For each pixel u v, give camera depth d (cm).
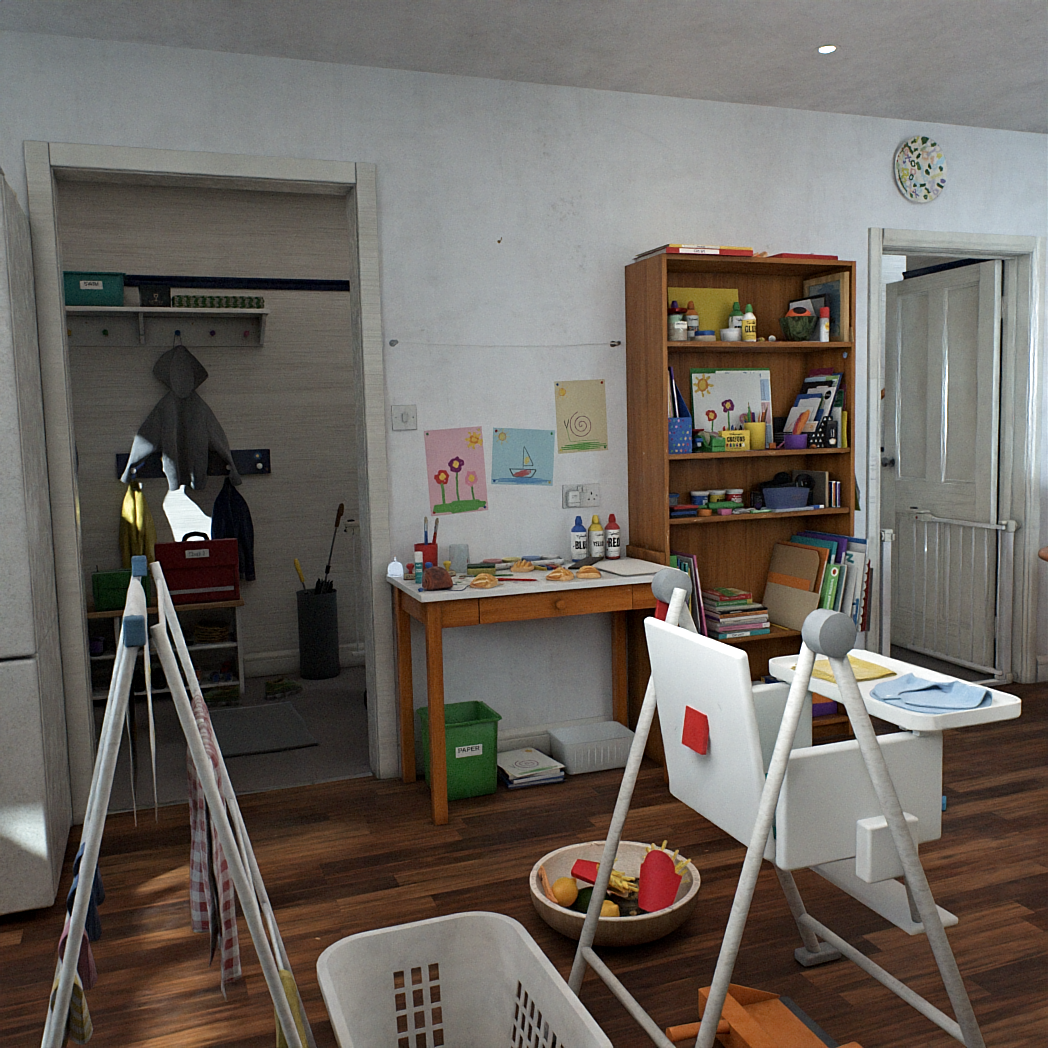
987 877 264.5
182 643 174.9
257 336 484.9
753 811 169.2
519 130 348.3
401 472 343.7
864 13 295.5
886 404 523.8
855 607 367.3
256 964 230.7
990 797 319.1
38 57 295.2
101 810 115.6
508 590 307.5
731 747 171.5
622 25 299.9
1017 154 425.6
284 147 321.5
